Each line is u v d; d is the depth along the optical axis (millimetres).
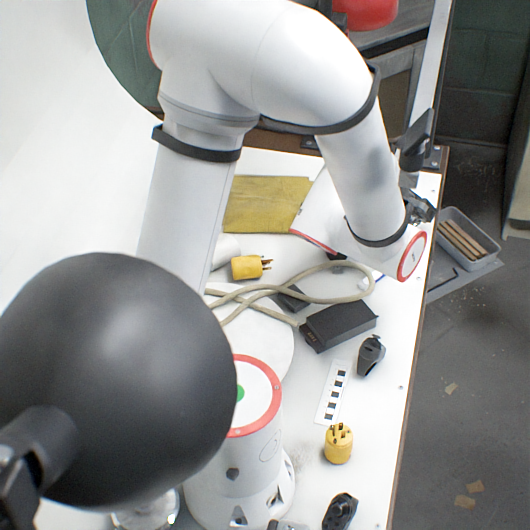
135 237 1442
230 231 1459
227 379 645
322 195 1201
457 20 2569
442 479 1976
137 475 591
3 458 496
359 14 2000
